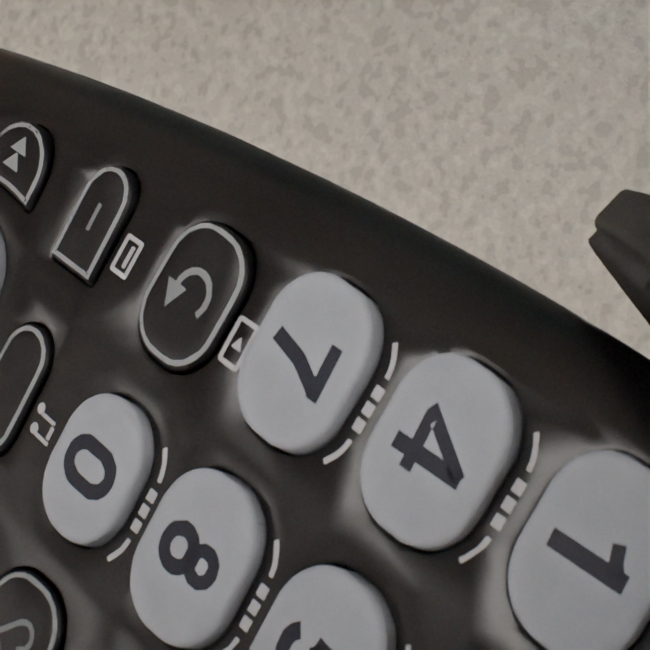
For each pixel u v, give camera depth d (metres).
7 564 0.091
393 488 0.076
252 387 0.084
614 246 0.080
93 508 0.087
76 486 0.089
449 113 0.224
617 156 0.208
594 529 0.068
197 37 0.254
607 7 0.213
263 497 0.082
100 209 0.097
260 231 0.090
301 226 0.089
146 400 0.090
